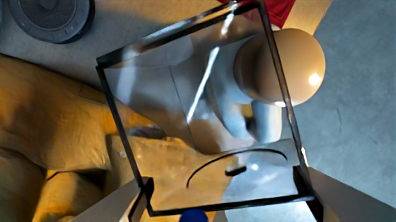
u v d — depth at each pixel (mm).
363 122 1461
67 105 361
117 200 102
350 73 1392
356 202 84
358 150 1495
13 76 382
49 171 371
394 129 1493
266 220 1526
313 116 1420
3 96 386
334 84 1395
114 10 383
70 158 360
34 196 399
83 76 397
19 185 415
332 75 1383
